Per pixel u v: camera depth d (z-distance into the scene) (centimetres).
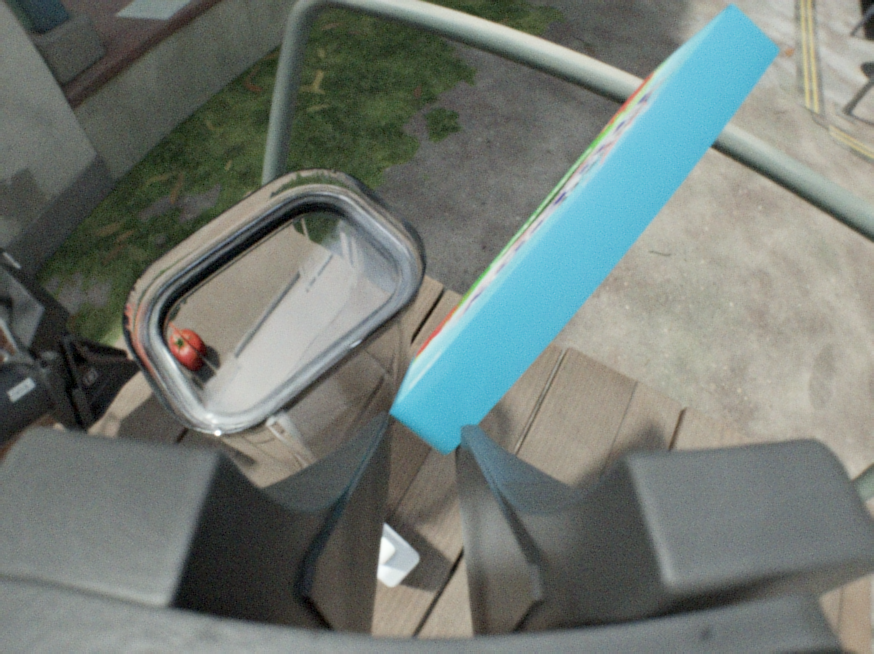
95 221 147.9
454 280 142.0
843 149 191.7
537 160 167.6
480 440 10.9
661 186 11.4
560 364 50.4
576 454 45.5
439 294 53.7
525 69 194.9
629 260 148.7
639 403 48.2
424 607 38.3
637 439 46.3
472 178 161.6
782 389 129.2
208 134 168.4
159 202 152.3
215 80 176.3
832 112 207.2
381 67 190.8
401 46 199.3
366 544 9.4
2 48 96.1
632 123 11.8
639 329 137.0
